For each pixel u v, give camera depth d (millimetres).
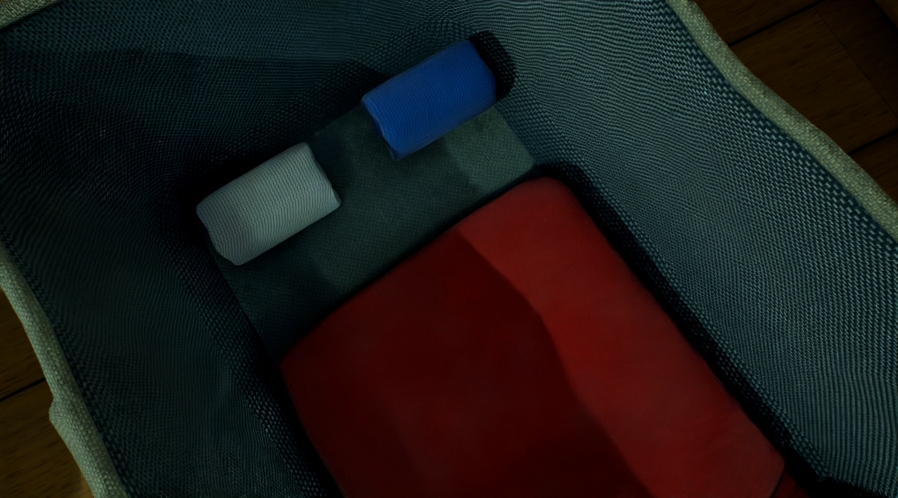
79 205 326
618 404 357
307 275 418
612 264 370
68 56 284
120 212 368
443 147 434
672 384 355
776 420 365
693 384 354
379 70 440
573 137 400
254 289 417
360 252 419
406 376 366
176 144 395
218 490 279
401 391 364
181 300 380
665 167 328
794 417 356
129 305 319
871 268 231
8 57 261
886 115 432
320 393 360
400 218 424
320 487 373
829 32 449
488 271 377
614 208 399
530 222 378
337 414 358
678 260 371
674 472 347
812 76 442
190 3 303
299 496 358
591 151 389
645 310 364
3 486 403
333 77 431
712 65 242
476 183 427
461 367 368
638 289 367
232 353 390
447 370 368
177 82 351
